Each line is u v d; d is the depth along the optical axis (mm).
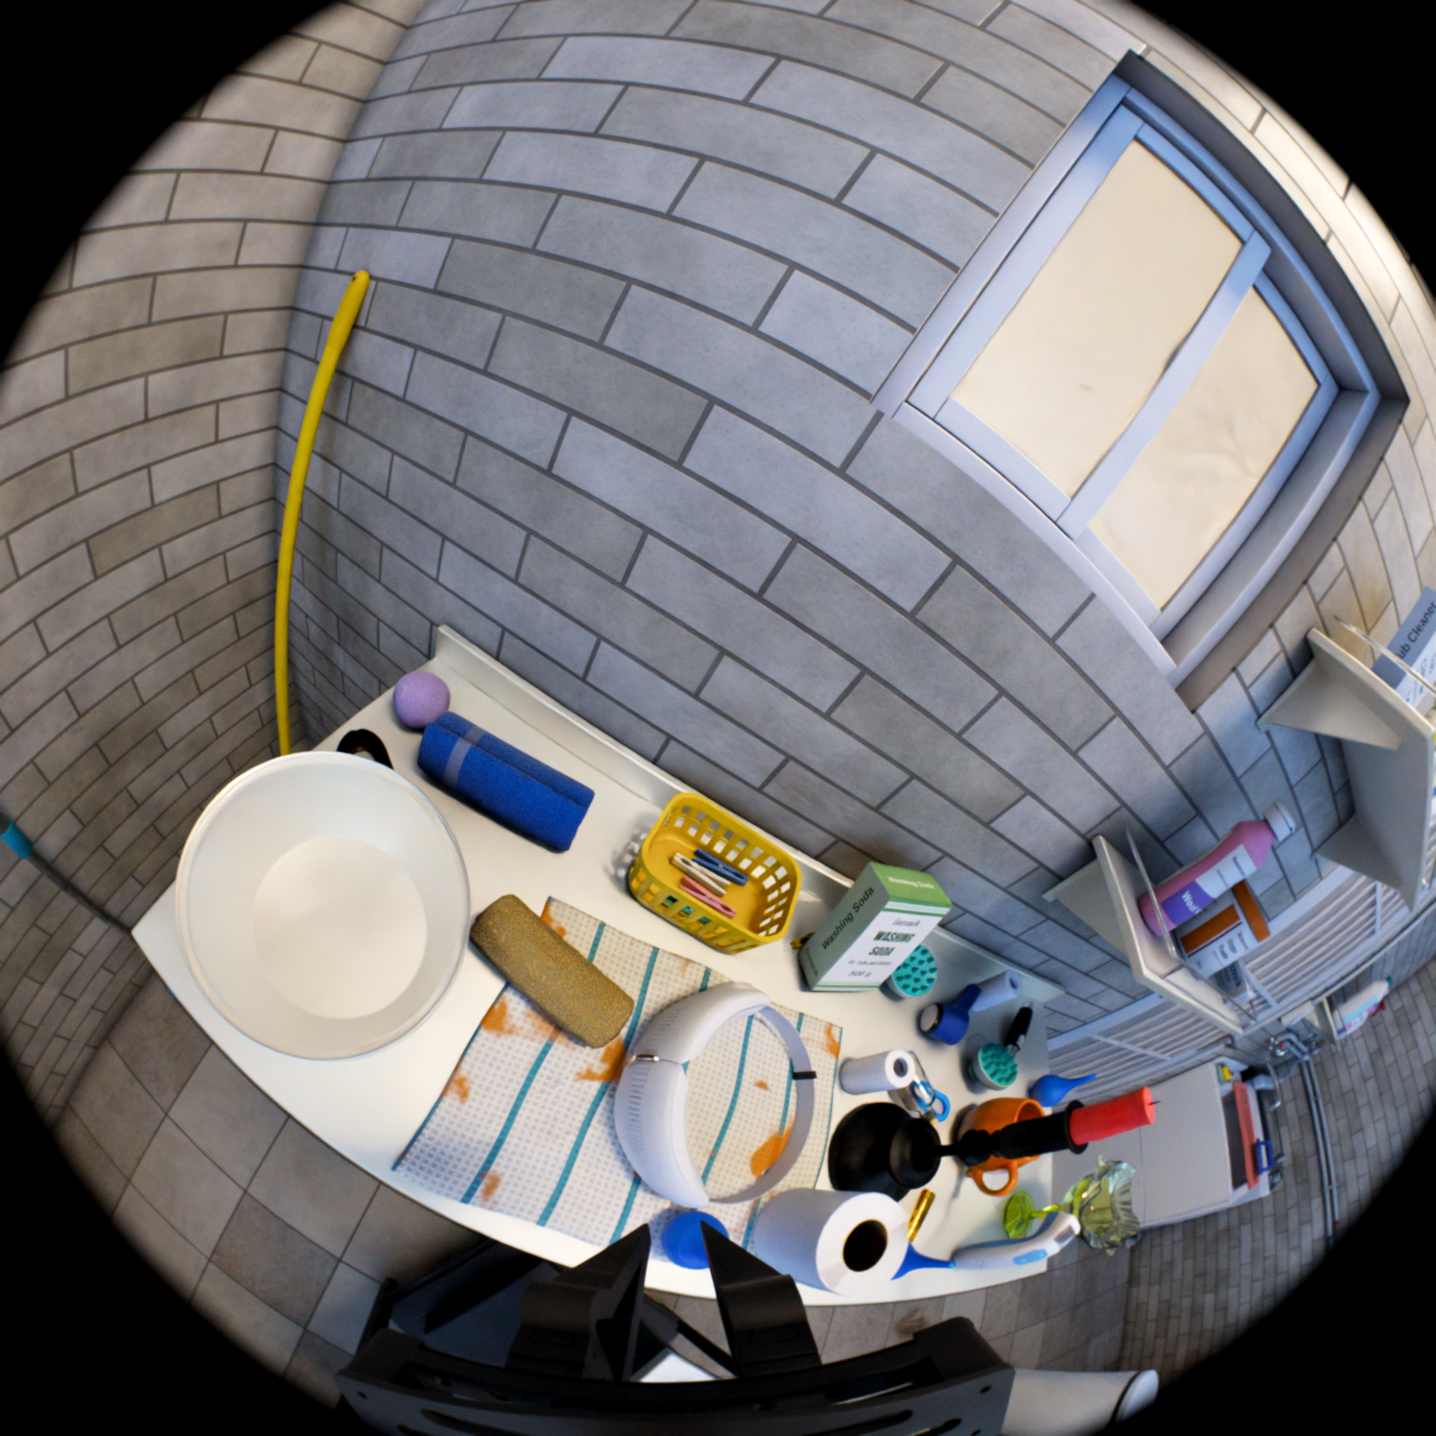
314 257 255
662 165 204
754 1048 395
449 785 408
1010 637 355
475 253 264
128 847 350
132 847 360
